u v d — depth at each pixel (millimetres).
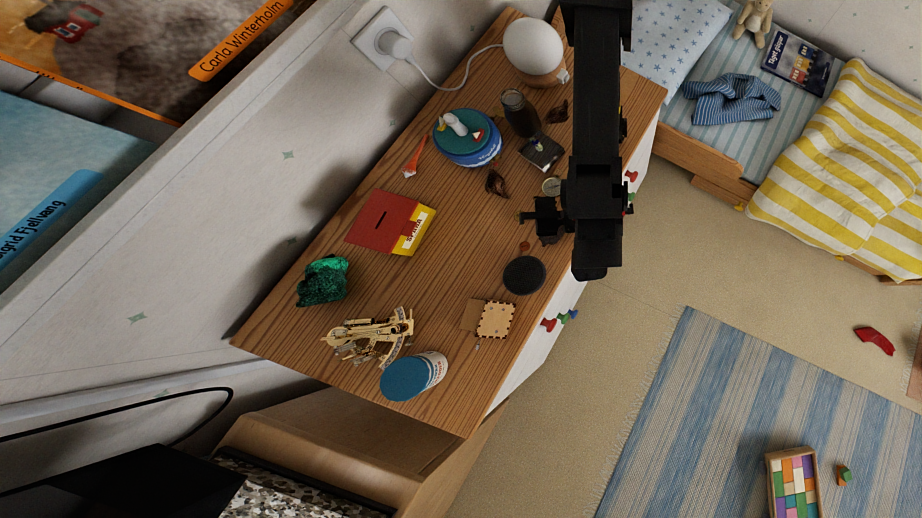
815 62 1616
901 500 1581
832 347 1683
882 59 1640
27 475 484
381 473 703
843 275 1784
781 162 1410
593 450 1378
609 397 1432
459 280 741
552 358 1421
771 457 1438
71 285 359
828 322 1708
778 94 1525
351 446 732
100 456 554
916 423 1680
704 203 1714
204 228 540
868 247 1461
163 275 520
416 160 767
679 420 1463
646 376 1478
